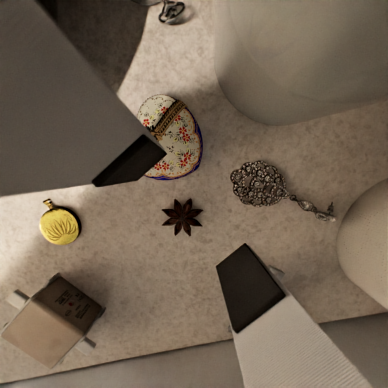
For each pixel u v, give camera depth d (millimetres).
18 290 153
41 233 158
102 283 166
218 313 169
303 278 161
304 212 150
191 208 151
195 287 165
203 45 129
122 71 133
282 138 139
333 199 147
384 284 117
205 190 148
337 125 137
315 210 139
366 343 150
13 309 173
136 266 162
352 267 141
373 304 164
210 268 161
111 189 149
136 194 150
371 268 124
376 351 143
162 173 125
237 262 69
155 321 172
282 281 162
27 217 155
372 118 136
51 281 152
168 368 167
